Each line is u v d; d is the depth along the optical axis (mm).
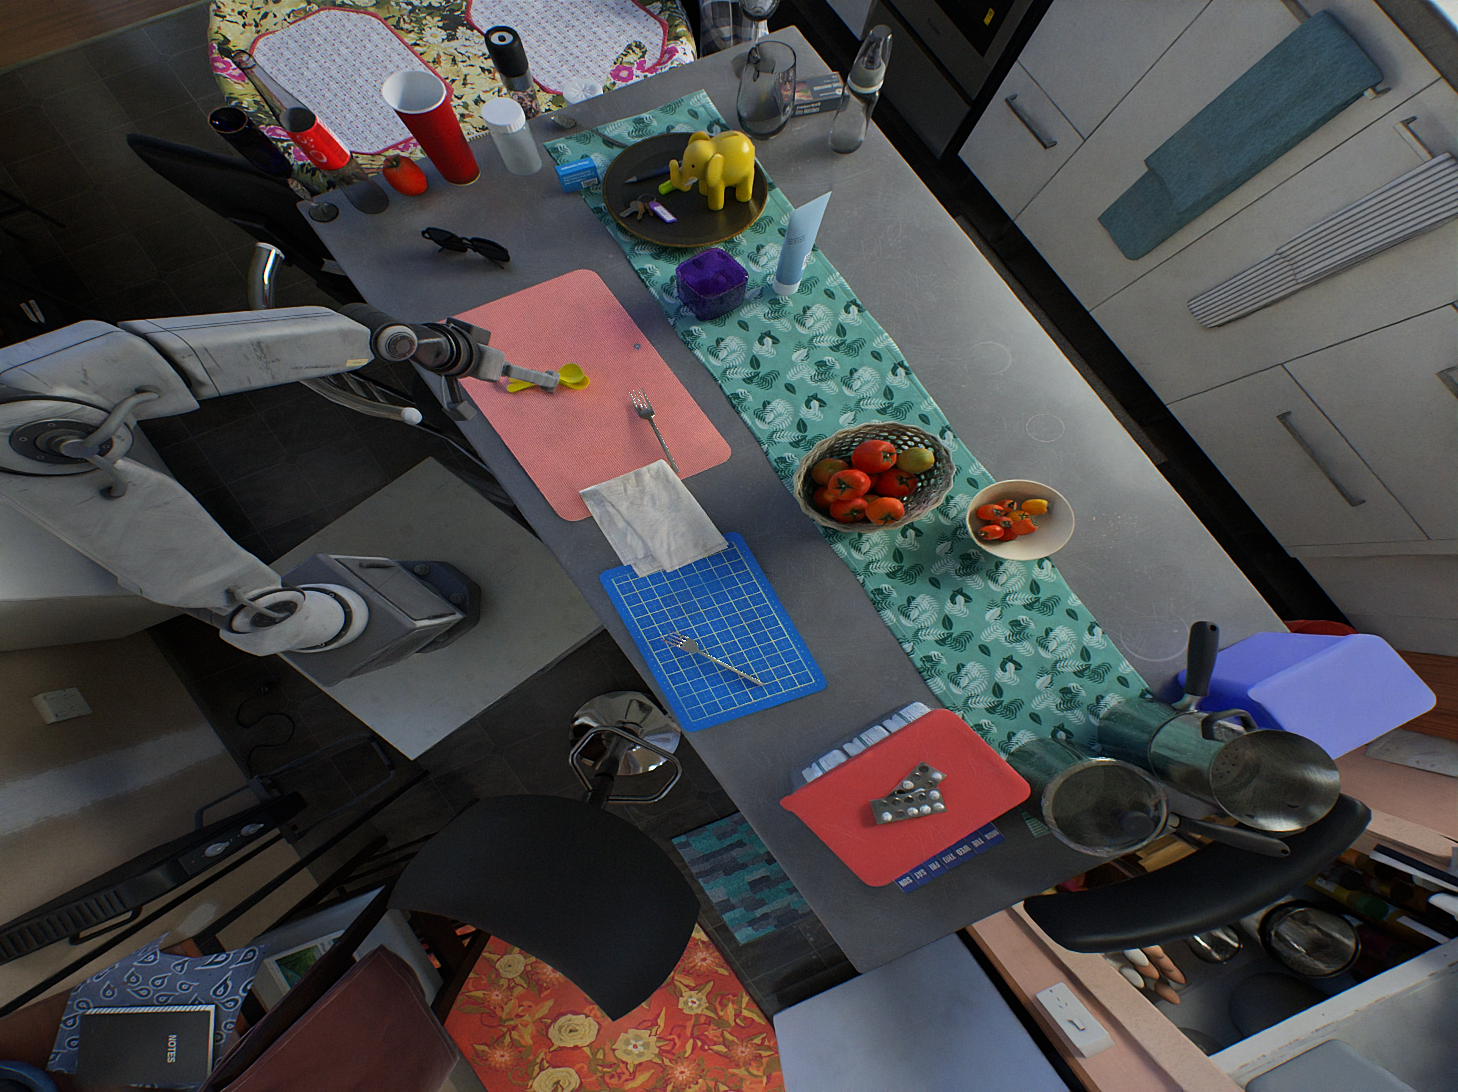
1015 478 708
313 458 1603
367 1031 787
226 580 415
